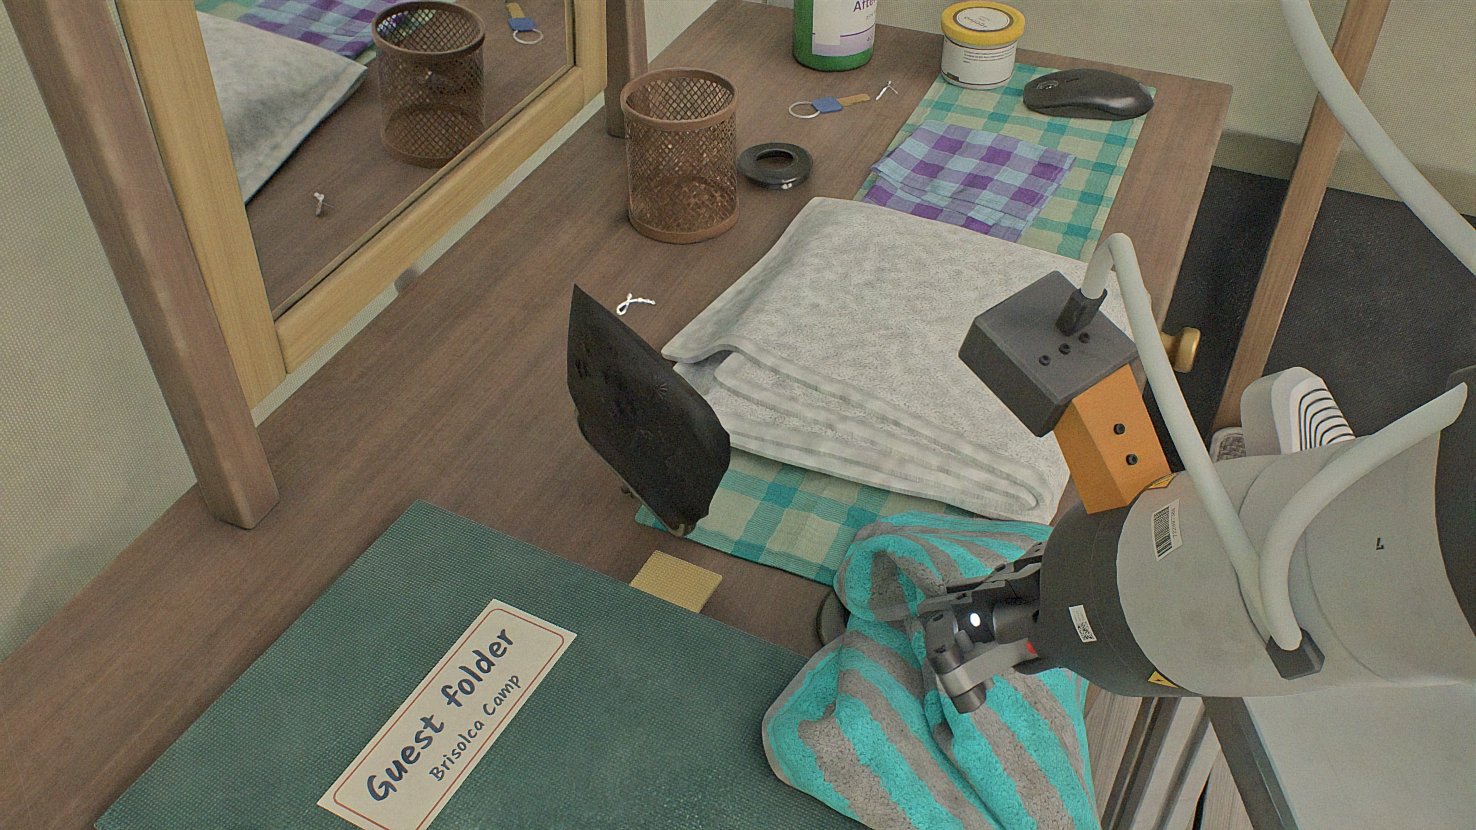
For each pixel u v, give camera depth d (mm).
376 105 728
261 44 625
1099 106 1024
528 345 822
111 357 731
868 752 534
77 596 664
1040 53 1135
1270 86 1336
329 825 539
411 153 777
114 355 733
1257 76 1334
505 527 699
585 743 569
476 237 918
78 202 679
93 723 604
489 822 540
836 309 792
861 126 1037
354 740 571
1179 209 938
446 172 821
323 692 591
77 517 732
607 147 1015
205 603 660
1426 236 1367
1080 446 419
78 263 691
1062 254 892
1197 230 1466
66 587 736
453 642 613
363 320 940
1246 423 436
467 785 553
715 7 1216
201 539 694
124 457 759
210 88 591
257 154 648
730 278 876
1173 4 1325
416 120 770
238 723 579
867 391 730
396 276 789
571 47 926
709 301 856
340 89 693
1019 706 558
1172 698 772
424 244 808
